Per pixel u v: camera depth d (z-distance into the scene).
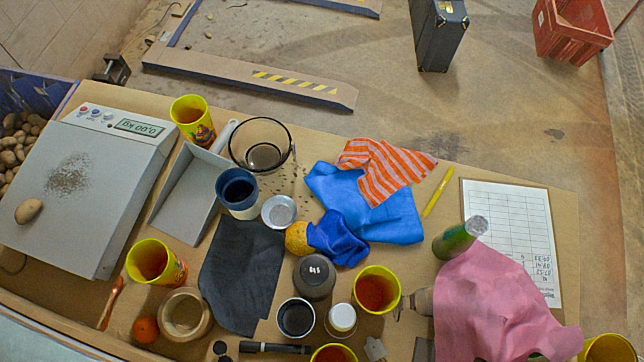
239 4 2.354
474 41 2.231
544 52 2.143
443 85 2.067
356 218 0.734
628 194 1.775
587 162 1.858
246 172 0.686
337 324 0.576
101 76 1.881
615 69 2.174
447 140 1.898
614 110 2.021
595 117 1.993
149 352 0.630
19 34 1.483
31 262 0.713
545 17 2.106
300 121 1.947
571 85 2.095
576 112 2.005
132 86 2.047
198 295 0.649
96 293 0.691
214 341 0.658
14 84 1.033
